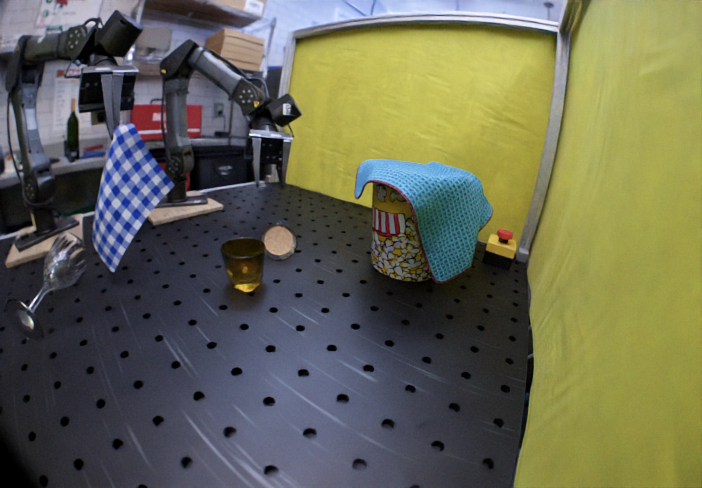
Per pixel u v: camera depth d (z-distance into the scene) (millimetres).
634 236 137
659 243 103
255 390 201
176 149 526
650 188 124
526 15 2315
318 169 951
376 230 461
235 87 512
